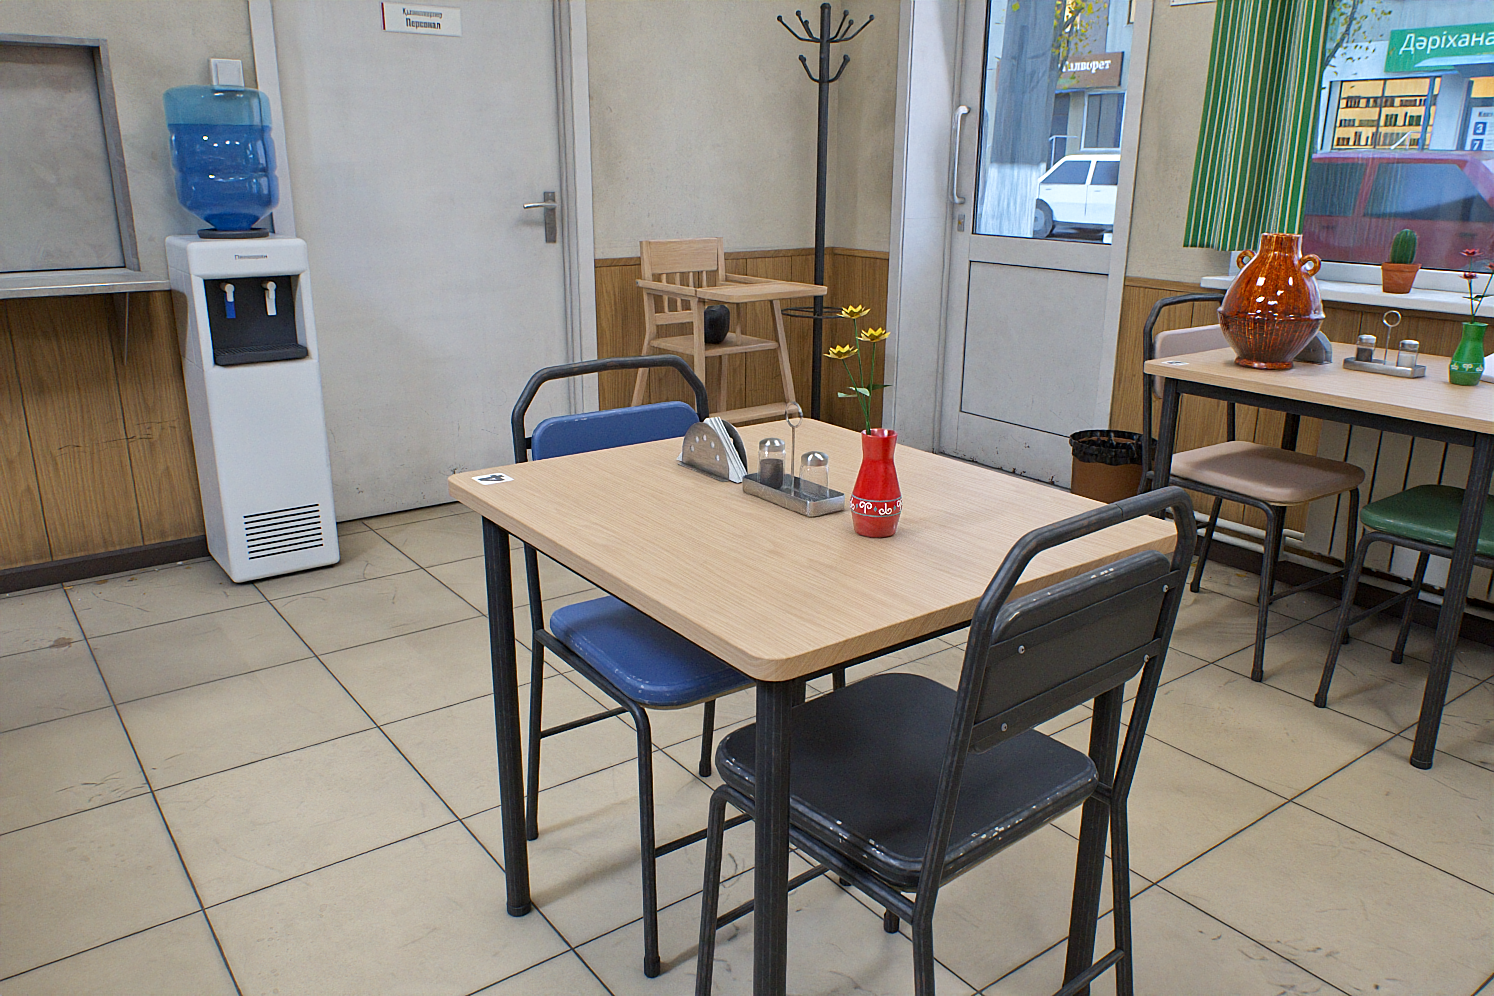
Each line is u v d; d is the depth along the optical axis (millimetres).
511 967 1744
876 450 1385
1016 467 4465
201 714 2520
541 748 2388
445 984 1707
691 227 4287
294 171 3467
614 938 1810
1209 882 1963
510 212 3918
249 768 2301
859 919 1860
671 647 1743
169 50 3128
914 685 1625
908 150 4296
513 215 3927
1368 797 2230
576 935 1816
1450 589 2228
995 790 1356
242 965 1743
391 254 3706
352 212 3600
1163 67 3399
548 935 1816
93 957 1758
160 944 1788
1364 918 1873
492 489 1606
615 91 3964
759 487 1569
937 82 4301
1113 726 1545
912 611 1186
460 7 3648
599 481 1650
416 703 2579
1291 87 3039
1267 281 2503
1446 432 2193
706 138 4233
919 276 4491
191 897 1901
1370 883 1964
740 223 4418
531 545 1562
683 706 1643
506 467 1720
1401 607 3098
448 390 3938
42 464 3180
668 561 1327
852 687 1617
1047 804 1340
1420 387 2389
